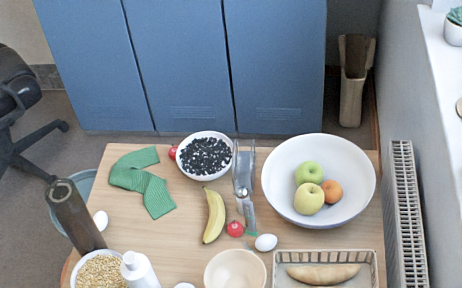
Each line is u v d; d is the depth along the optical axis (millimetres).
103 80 2204
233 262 1213
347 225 1313
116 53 2086
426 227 1421
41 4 1887
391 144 1514
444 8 1394
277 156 1358
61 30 1990
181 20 1956
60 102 2685
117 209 1339
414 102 1641
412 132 1665
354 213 1271
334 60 2759
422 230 1326
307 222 1270
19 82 1968
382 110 2386
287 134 2438
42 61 2576
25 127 2568
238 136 2508
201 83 2208
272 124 2389
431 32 1334
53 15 1931
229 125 2404
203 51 2073
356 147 1355
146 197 1345
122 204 1350
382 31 2420
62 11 1917
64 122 2516
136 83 2215
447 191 1214
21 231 2157
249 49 2060
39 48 2507
